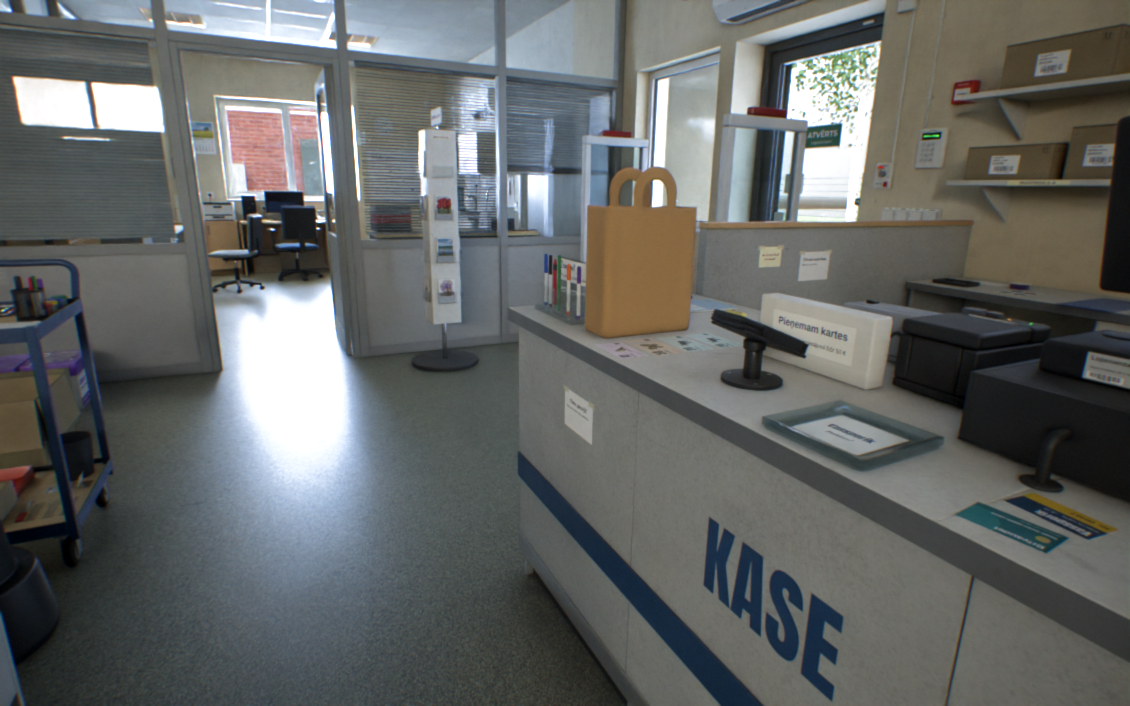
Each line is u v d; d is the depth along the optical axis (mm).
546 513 1739
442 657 1641
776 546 909
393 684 1549
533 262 4964
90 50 3474
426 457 2855
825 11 3160
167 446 2922
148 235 3798
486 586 1937
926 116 2725
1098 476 707
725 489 1003
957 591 662
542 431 1706
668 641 1199
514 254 4874
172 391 3693
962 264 2626
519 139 4718
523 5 5801
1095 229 2219
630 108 4889
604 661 1478
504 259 4831
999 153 2267
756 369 1090
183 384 3825
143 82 3612
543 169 4857
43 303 2018
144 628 1727
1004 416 794
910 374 1055
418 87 9388
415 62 4208
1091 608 522
